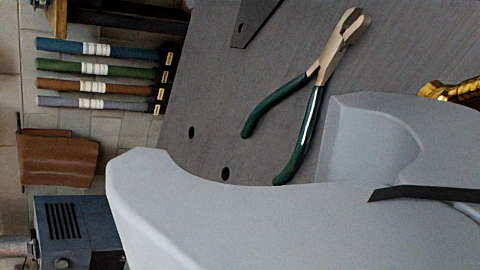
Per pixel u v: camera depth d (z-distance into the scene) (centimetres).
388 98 10.6
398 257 5.7
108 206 230.7
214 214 7.9
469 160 6.9
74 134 205.3
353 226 6.5
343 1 23.0
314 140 26.0
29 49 165.9
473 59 16.8
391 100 10.3
